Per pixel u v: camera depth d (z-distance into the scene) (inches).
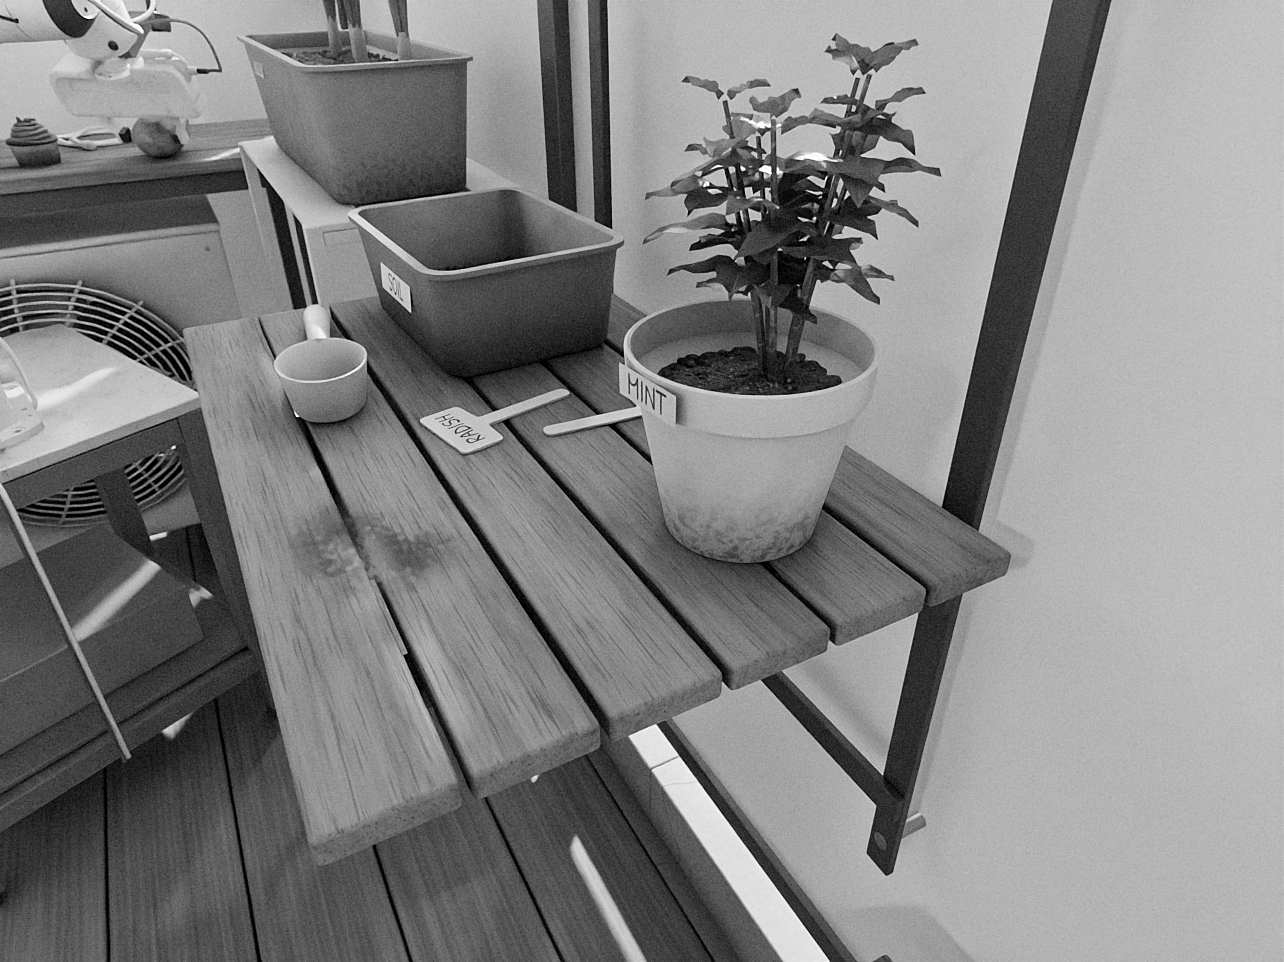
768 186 15.16
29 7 39.83
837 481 20.02
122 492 54.66
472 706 14.16
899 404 22.52
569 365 25.67
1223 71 13.88
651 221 31.58
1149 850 19.16
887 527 18.43
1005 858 23.47
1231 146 14.06
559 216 28.02
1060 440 18.43
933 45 18.68
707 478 16.02
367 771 13.06
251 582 16.98
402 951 40.13
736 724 36.28
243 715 52.55
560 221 28.03
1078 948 21.90
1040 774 21.50
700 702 14.85
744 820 37.60
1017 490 19.81
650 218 31.59
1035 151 15.41
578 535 18.26
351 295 74.29
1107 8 13.88
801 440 15.30
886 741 26.98
